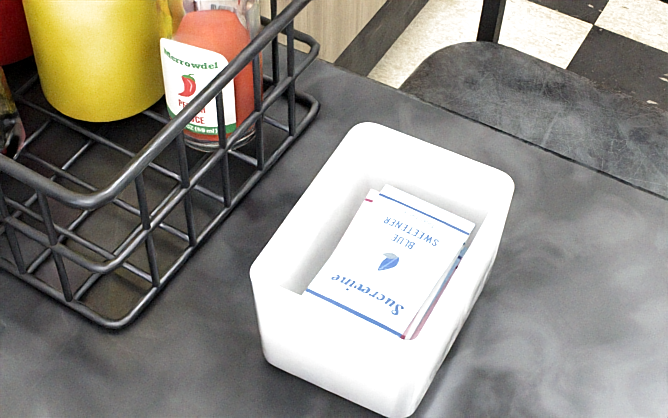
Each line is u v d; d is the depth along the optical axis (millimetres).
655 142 893
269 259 392
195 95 455
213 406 412
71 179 473
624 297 445
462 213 439
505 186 414
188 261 455
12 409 409
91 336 431
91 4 442
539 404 413
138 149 495
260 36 431
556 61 1646
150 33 470
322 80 524
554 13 1718
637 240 464
